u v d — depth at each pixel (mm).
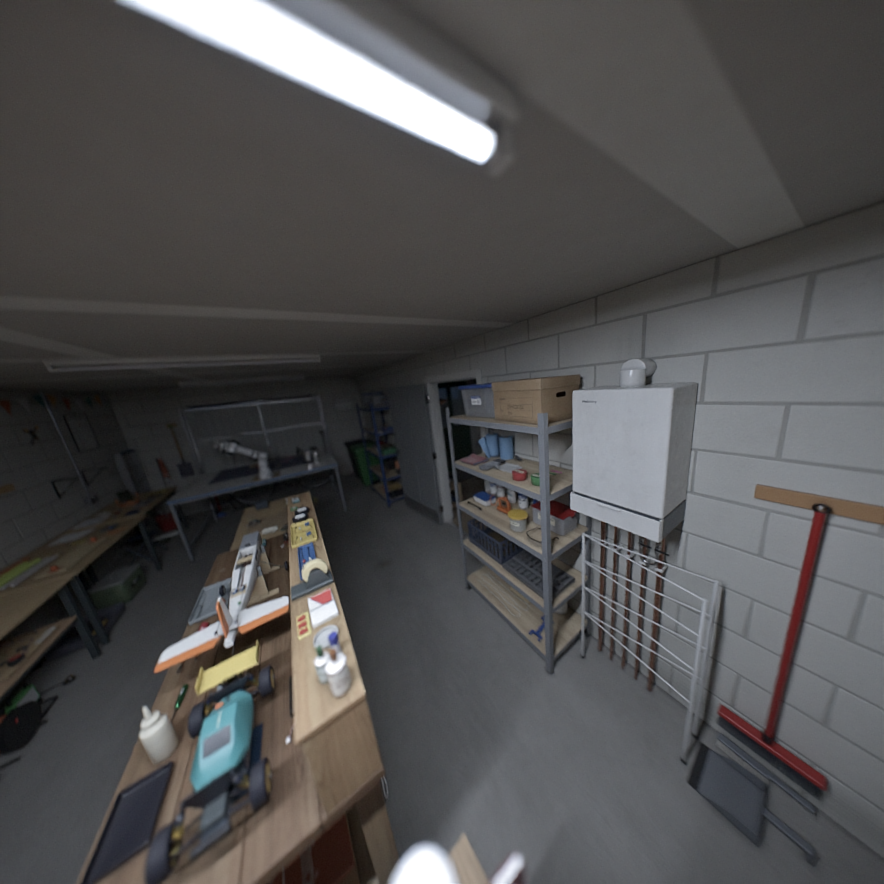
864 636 873
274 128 355
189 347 1567
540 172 479
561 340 1554
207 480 3715
